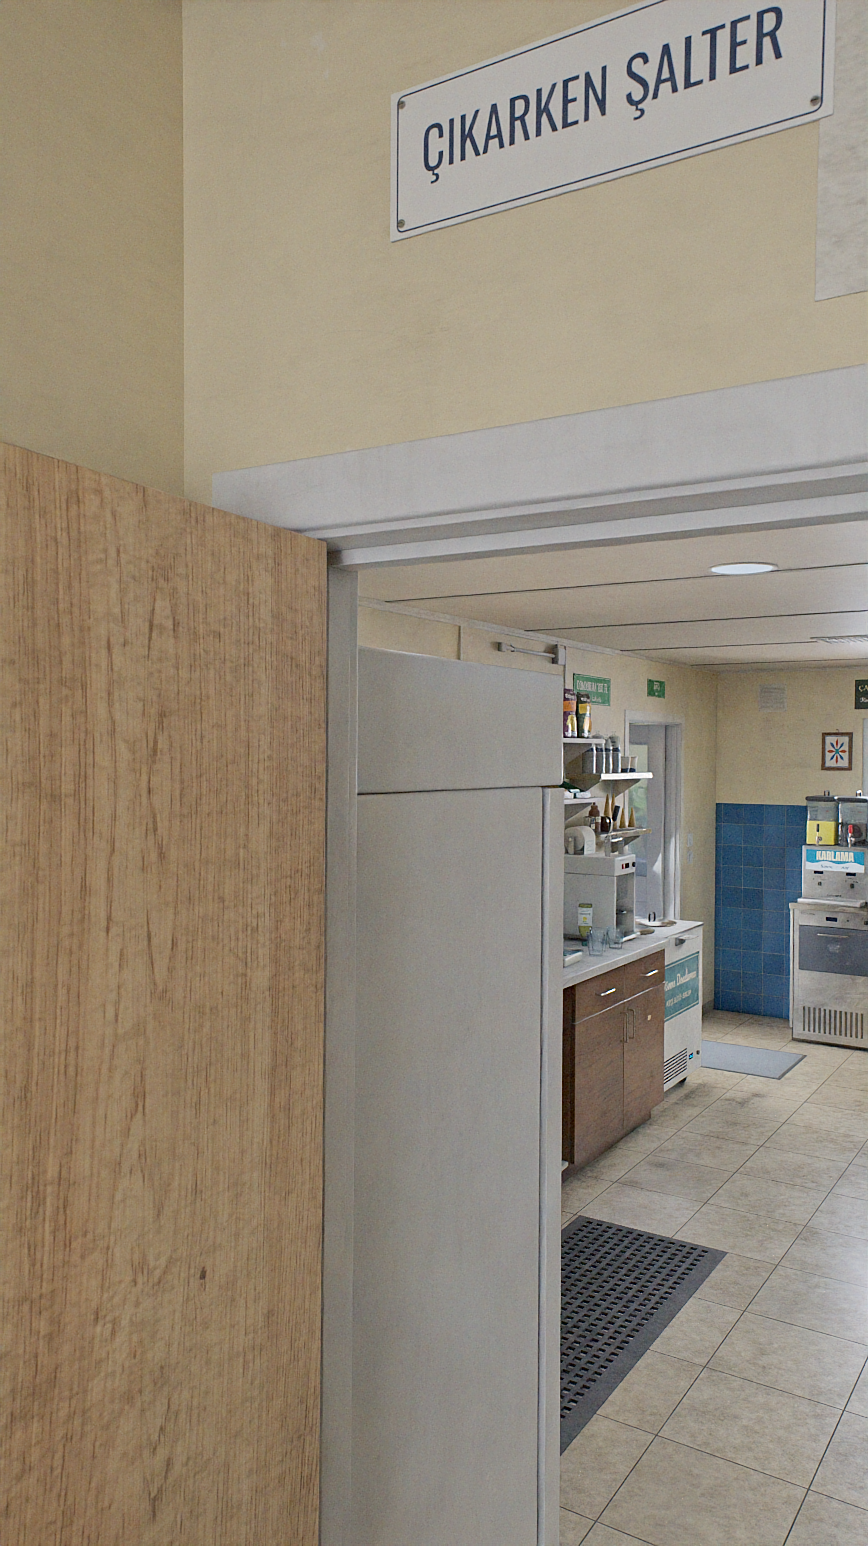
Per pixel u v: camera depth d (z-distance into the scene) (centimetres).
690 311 68.4
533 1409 147.9
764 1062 676.8
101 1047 63.5
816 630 546.6
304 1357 81.8
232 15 87.1
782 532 307.6
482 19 75.7
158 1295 68.0
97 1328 63.7
